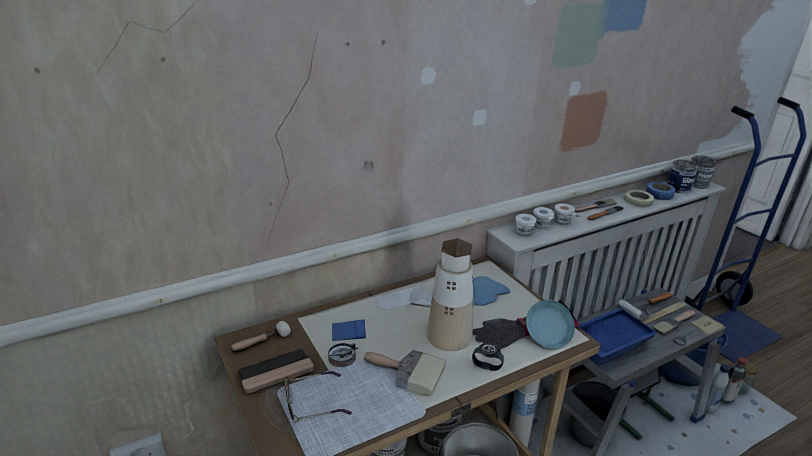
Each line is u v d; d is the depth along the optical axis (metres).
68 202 1.304
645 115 2.213
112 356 1.533
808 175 3.450
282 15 1.356
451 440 1.966
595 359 1.891
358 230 1.760
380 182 1.720
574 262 2.131
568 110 1.987
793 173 3.468
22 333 1.365
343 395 1.426
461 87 1.713
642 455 2.167
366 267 1.845
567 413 2.346
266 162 1.505
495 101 1.803
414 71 1.606
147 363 1.597
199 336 1.643
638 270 2.550
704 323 2.098
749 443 2.226
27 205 1.264
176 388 1.684
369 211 1.749
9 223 1.262
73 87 1.206
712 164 2.356
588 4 1.816
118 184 1.341
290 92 1.451
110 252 1.404
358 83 1.536
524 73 1.812
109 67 1.223
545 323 1.646
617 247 2.380
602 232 2.130
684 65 2.196
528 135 1.944
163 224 1.440
